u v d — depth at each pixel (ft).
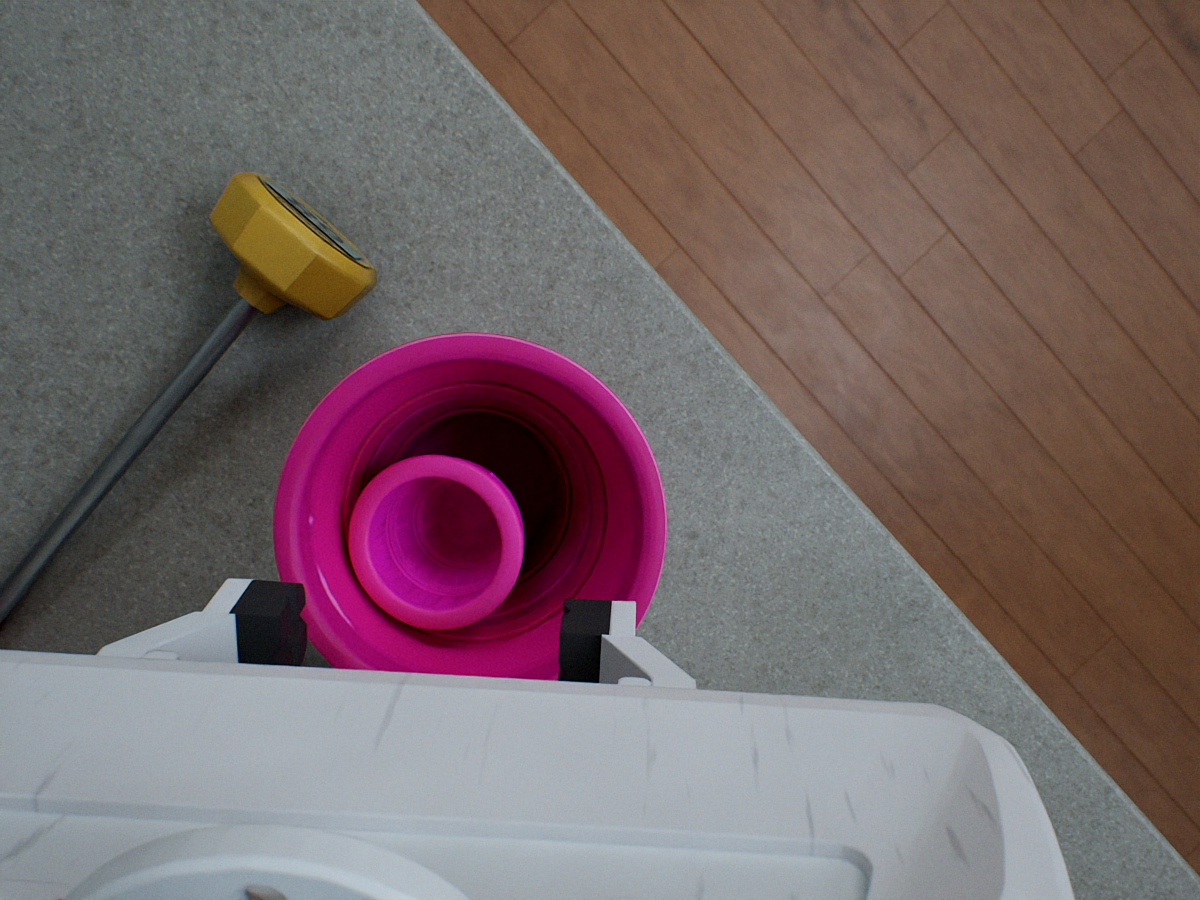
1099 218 4.262
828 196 4.135
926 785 0.559
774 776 0.560
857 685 1.217
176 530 1.119
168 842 0.438
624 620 0.755
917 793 0.554
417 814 0.520
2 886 0.464
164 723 0.571
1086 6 4.175
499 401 0.987
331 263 0.989
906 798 0.550
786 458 1.183
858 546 1.202
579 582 0.963
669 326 1.155
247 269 0.998
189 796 0.522
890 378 4.231
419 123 1.107
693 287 4.111
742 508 1.183
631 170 4.043
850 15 4.079
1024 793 0.545
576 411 0.922
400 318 1.123
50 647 1.116
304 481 0.834
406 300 1.122
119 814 0.519
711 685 1.198
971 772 0.563
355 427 0.901
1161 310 4.327
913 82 4.129
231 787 0.530
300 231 0.975
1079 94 4.206
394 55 1.098
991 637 4.381
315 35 1.088
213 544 1.124
